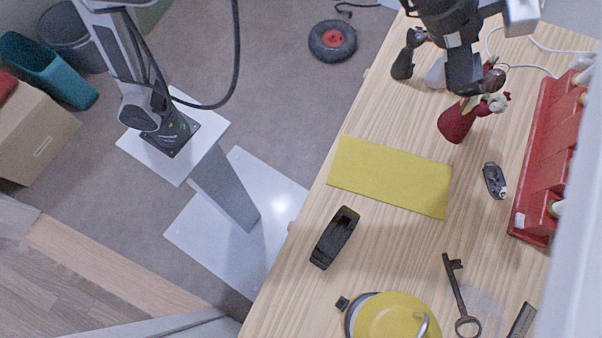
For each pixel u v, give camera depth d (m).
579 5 0.949
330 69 1.714
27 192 1.495
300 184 1.500
